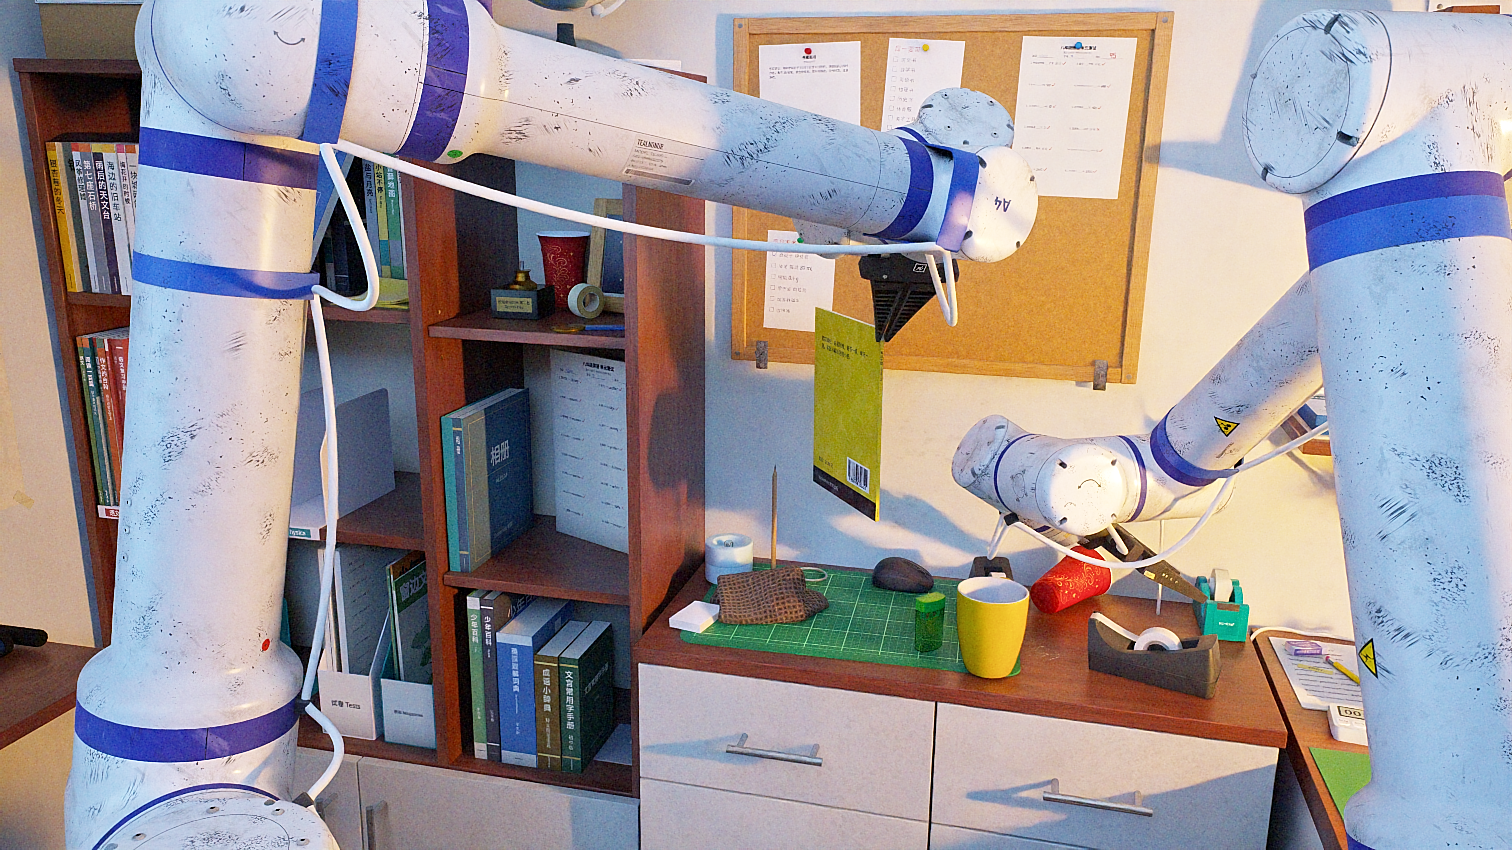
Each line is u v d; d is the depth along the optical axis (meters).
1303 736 1.356
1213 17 1.492
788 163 0.877
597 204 1.660
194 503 0.820
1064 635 1.546
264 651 0.884
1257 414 1.107
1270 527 1.629
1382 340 0.733
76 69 1.556
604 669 1.733
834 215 0.933
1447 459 0.710
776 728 1.472
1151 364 1.615
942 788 1.434
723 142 0.843
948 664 1.449
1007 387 1.673
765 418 1.777
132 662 0.842
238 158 0.785
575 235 1.677
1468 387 0.710
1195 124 1.528
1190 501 1.264
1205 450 1.176
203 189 0.782
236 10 0.653
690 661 1.475
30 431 1.666
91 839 0.822
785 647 1.490
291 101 0.684
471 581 1.616
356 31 0.681
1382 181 0.735
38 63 1.568
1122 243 1.575
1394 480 0.727
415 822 1.706
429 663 1.806
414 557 1.755
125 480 0.832
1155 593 1.693
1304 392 1.068
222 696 0.847
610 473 1.704
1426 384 0.717
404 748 1.736
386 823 1.720
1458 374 0.712
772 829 1.510
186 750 0.835
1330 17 0.737
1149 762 1.359
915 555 1.771
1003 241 0.981
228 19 0.654
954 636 1.531
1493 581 0.700
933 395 1.703
